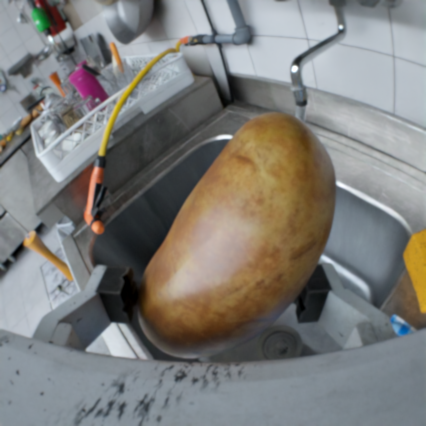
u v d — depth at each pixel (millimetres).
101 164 642
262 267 70
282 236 68
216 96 801
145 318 92
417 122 407
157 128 736
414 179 444
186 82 755
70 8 1330
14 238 2046
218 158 85
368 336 67
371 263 577
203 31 720
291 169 69
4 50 1691
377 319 72
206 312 76
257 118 80
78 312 83
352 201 511
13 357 52
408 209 418
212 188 79
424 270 292
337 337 87
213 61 808
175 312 80
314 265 77
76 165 668
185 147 762
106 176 706
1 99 1935
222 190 76
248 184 71
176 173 743
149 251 804
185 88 758
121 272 100
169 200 769
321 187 71
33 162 872
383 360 51
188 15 701
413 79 350
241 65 726
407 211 416
